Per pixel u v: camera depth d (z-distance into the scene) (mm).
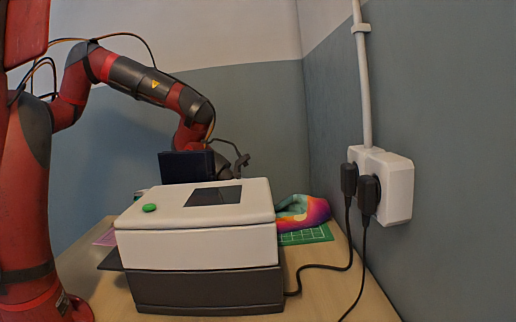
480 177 187
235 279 386
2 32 251
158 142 1075
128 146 1078
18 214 267
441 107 245
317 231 665
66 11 988
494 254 159
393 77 350
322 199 787
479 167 188
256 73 1034
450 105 228
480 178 187
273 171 1087
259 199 430
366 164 391
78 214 1127
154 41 1016
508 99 143
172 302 395
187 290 390
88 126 1067
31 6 255
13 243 255
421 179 299
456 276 214
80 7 987
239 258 381
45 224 317
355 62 491
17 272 251
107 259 461
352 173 428
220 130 1066
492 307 148
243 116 1058
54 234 1149
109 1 987
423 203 295
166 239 378
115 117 1061
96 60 667
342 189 449
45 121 342
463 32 185
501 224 155
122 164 1089
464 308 190
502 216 154
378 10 356
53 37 1005
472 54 180
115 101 1051
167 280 388
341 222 676
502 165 156
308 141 1064
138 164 1088
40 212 305
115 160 1087
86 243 668
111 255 477
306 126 1061
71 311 338
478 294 173
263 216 373
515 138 139
